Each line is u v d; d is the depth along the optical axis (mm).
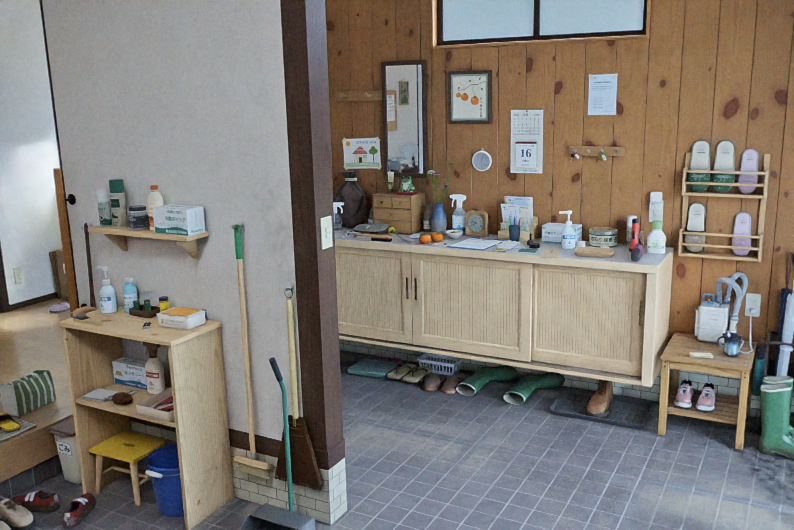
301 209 2884
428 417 4172
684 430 3944
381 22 4620
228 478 3336
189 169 3111
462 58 4425
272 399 3162
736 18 3719
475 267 4172
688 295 4104
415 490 3413
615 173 4150
